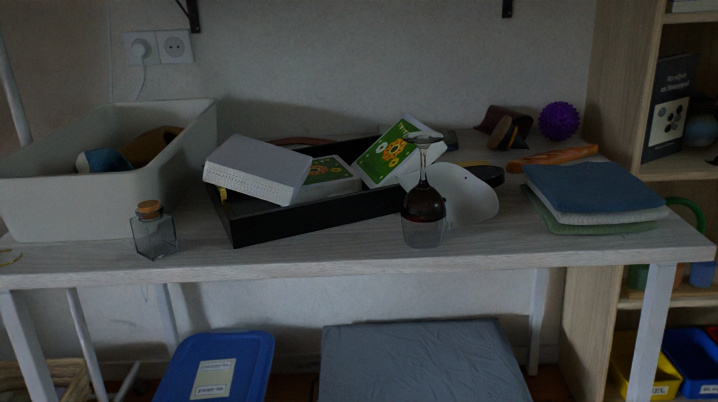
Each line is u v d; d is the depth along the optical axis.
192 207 1.095
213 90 1.468
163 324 1.674
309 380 1.788
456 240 0.915
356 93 1.471
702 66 1.432
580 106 1.484
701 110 1.366
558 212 0.904
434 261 0.870
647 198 0.884
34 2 1.383
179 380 1.515
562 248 0.874
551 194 0.916
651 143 1.295
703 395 1.521
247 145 1.051
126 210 0.948
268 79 1.457
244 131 1.512
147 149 1.256
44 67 1.446
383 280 1.697
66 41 1.420
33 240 0.976
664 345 1.711
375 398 1.402
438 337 1.617
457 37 1.415
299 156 1.073
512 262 0.871
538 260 0.870
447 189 1.014
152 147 1.258
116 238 0.976
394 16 1.395
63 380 1.637
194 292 1.714
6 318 0.961
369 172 1.088
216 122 1.395
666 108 1.281
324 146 1.245
